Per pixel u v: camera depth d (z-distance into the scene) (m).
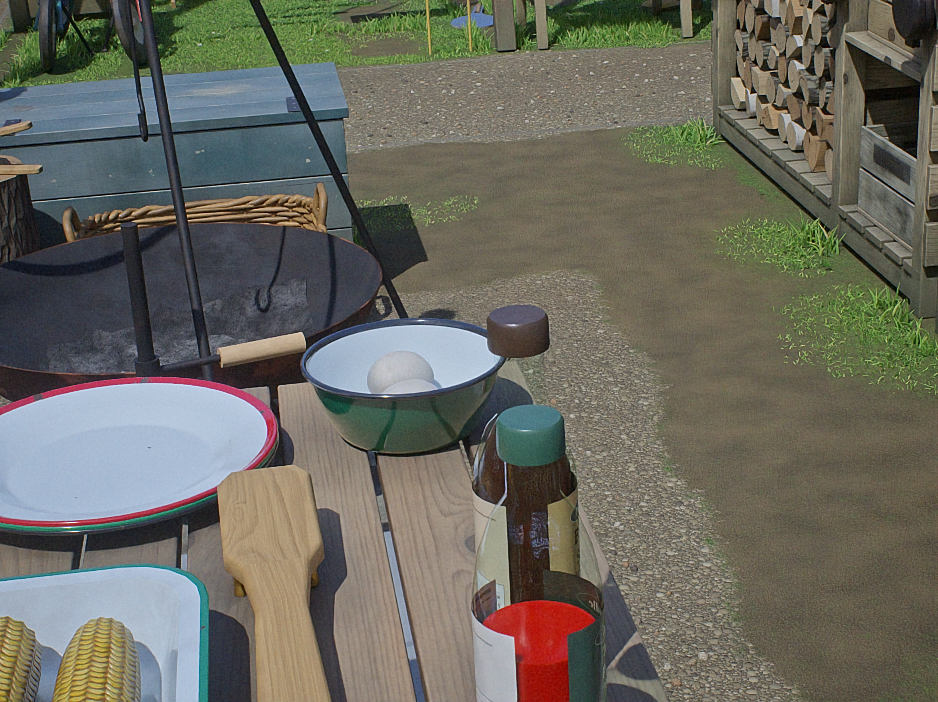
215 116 3.541
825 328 3.427
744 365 3.268
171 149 2.361
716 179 4.458
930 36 3.241
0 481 1.166
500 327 0.817
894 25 3.503
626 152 4.754
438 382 1.279
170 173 2.360
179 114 3.575
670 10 6.684
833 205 3.893
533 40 6.276
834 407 3.063
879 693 2.212
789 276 3.727
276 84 3.796
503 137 4.979
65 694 0.850
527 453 0.739
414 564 1.046
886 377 3.178
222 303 3.035
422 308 3.659
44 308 2.956
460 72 5.831
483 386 1.183
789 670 2.273
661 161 4.637
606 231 4.094
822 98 4.064
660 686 0.907
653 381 3.218
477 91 5.550
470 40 6.133
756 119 4.627
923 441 2.912
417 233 4.157
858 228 3.743
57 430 1.239
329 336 1.257
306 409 1.280
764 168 4.422
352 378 1.269
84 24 7.068
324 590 1.022
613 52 6.006
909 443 2.907
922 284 3.416
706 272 3.780
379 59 6.060
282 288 3.017
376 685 0.922
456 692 0.912
